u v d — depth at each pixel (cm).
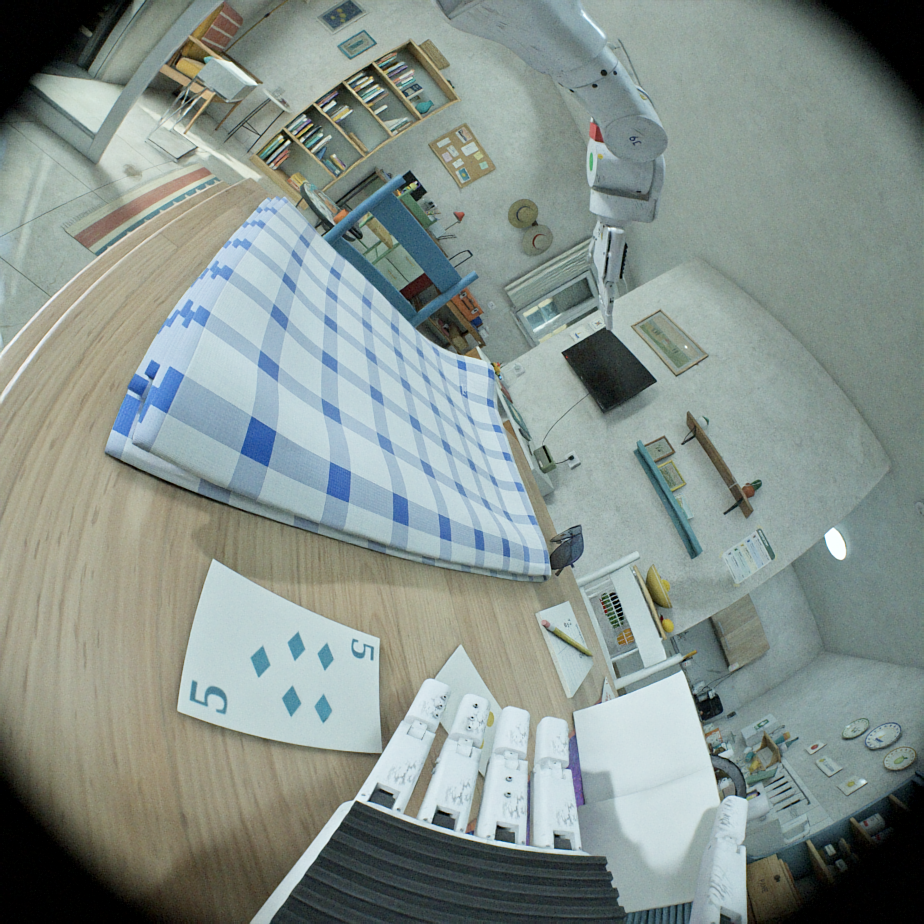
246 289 16.0
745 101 70.6
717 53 55.7
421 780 11.1
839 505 120.6
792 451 151.6
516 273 392.5
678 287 242.0
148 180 78.9
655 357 230.9
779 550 137.3
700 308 223.9
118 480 7.6
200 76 61.5
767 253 150.4
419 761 8.8
